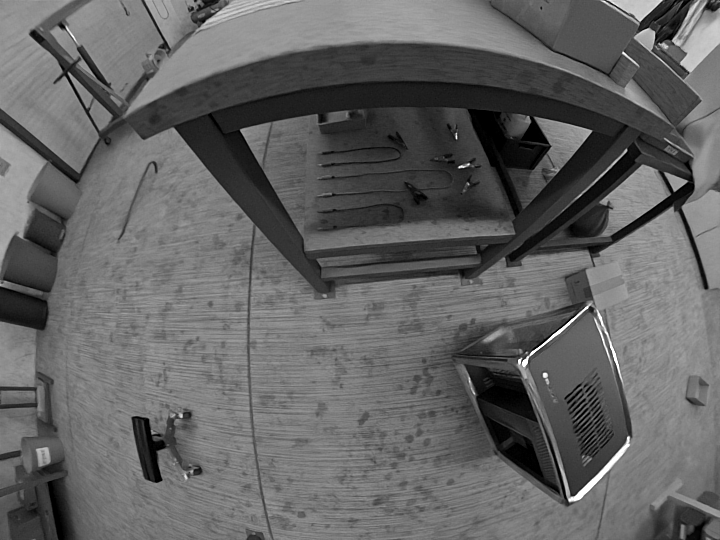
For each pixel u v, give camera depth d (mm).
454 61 153
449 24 156
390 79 173
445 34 145
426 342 919
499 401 658
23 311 761
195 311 999
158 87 151
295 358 922
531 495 644
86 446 708
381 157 671
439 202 614
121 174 1398
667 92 115
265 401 867
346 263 1040
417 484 731
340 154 682
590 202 505
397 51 147
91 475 632
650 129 156
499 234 578
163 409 845
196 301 1015
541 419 377
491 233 580
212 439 808
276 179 1210
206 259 1082
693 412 529
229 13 227
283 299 1002
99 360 916
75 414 778
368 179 647
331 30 151
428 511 681
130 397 855
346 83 175
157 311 1006
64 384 843
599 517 484
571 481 310
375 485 740
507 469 713
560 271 976
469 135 695
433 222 596
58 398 799
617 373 380
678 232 996
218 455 783
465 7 187
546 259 1000
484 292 969
